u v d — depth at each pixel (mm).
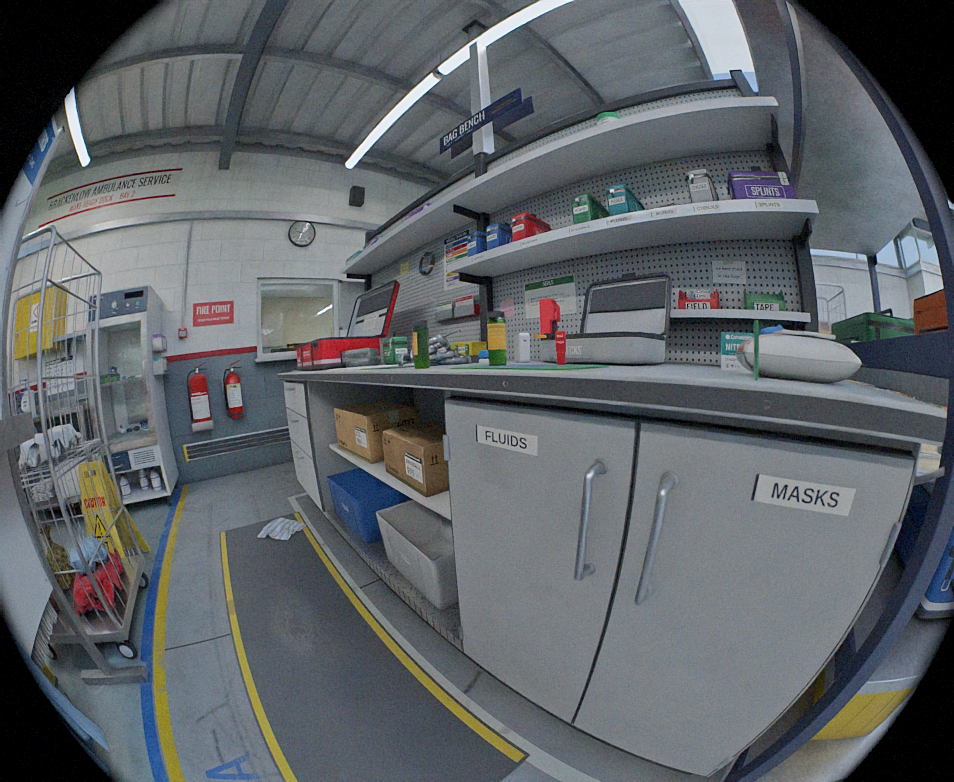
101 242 1069
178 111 931
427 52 1370
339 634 883
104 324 1078
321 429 1496
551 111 2150
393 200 3261
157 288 1678
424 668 778
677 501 312
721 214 528
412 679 727
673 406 276
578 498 413
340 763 398
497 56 1434
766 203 419
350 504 1289
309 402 1447
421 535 1262
